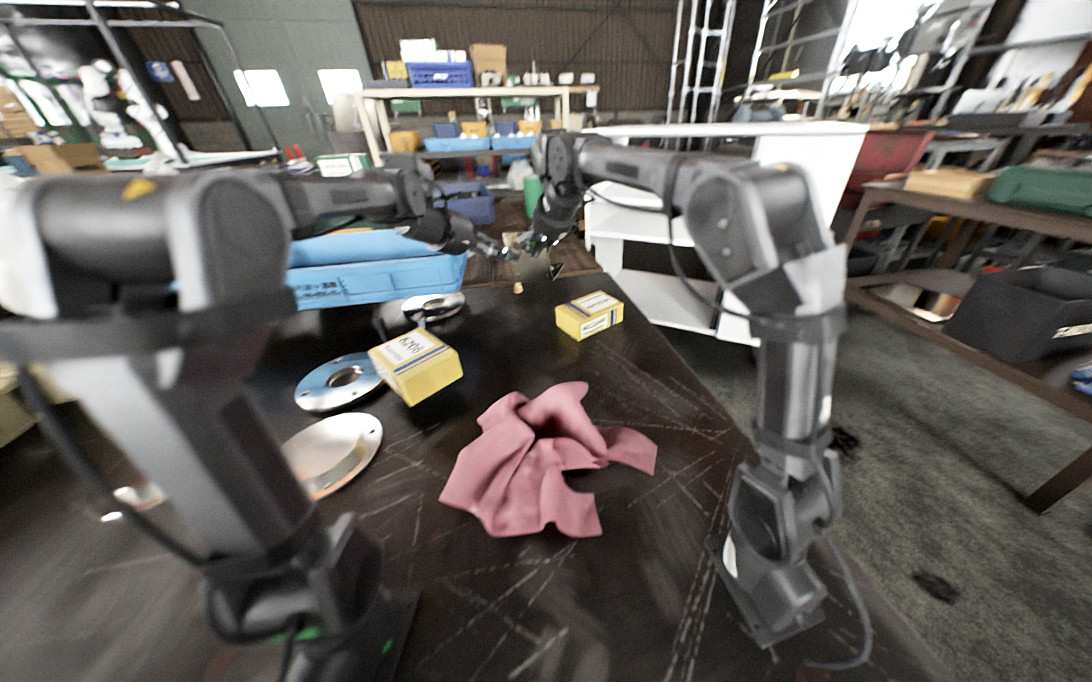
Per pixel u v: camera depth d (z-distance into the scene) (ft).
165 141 9.809
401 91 8.160
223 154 10.266
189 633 1.114
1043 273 3.712
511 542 1.331
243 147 23.917
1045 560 2.953
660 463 1.619
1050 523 3.214
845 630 1.082
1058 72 10.314
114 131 9.044
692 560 1.263
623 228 5.226
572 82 25.959
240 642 0.694
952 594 2.761
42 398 0.508
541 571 1.244
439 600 1.175
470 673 1.018
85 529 1.414
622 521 1.391
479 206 5.256
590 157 1.289
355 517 0.872
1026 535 3.129
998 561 2.955
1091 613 2.638
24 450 1.775
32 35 16.712
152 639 1.103
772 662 1.023
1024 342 3.273
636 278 6.898
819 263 0.727
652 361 2.295
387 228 4.780
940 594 2.763
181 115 22.648
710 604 1.148
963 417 4.340
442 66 8.221
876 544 3.093
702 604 1.148
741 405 4.610
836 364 5.310
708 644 1.061
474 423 1.861
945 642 2.514
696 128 3.888
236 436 0.623
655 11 24.821
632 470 1.590
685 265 8.971
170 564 1.293
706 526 1.366
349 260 3.096
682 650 1.051
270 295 0.643
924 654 1.030
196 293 0.532
